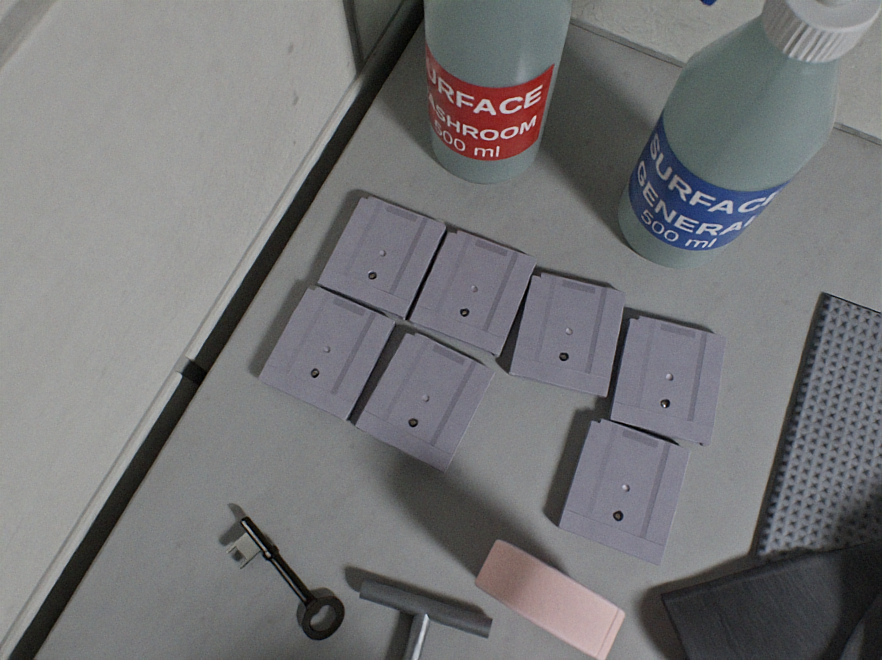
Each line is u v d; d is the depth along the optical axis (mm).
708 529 391
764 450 404
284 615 379
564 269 437
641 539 382
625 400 405
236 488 399
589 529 384
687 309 429
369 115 471
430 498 397
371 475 401
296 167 450
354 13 436
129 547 390
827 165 458
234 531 392
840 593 369
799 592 368
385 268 430
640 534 383
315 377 412
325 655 373
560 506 395
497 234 445
